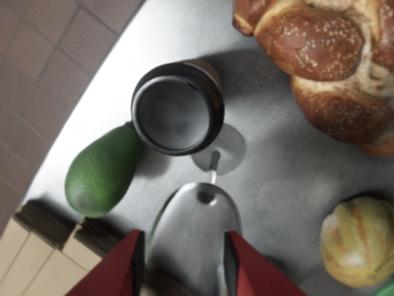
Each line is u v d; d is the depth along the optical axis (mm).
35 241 371
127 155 305
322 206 337
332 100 237
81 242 357
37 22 1217
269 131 313
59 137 355
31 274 401
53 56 1267
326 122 243
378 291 337
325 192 330
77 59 1258
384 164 307
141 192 366
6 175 1574
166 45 296
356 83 236
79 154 297
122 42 301
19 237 374
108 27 1187
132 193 369
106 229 399
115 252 124
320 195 332
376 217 272
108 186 288
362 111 225
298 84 260
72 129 348
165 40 294
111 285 99
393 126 250
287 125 308
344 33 202
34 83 1332
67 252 367
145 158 348
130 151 308
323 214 341
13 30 1245
